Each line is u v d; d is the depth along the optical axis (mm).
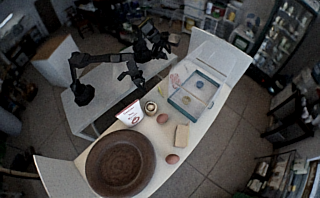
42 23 3080
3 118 771
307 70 674
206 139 1292
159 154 587
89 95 819
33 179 574
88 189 432
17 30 2037
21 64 2356
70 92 859
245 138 1242
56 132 1314
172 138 635
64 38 1357
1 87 818
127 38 2176
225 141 1255
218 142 1258
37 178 649
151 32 441
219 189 935
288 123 753
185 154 582
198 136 634
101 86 881
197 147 1247
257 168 984
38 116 1439
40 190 550
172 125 678
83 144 1258
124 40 2262
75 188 354
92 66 2044
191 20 2209
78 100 803
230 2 1580
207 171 1079
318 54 589
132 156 541
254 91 1641
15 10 1377
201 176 1054
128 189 407
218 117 1439
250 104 1513
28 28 2549
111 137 541
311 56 802
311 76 599
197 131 651
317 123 438
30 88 1568
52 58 1210
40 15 2784
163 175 523
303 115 562
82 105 778
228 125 1367
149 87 1729
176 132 617
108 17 2086
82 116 738
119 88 865
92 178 421
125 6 1534
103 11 2145
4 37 1491
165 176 519
